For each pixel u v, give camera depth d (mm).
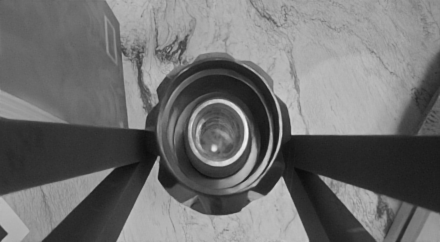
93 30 194
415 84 231
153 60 250
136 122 238
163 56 250
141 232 217
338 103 231
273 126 86
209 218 217
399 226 197
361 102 230
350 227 67
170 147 88
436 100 190
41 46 127
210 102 91
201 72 90
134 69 249
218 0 259
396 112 227
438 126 186
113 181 79
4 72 101
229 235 213
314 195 76
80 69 164
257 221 214
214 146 113
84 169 56
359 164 53
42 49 127
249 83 89
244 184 81
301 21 250
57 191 228
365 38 243
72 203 225
